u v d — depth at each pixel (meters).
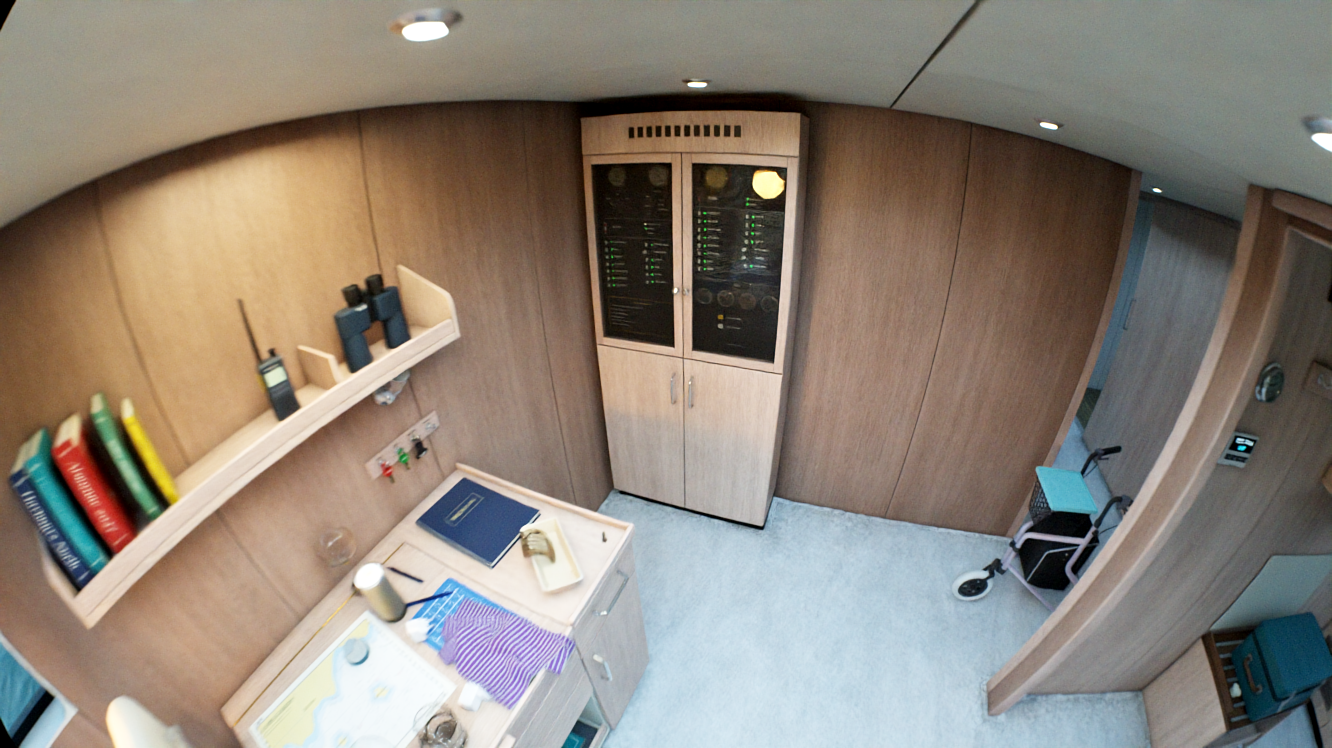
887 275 1.680
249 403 0.642
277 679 0.589
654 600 1.843
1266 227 0.359
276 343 0.694
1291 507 0.488
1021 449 1.765
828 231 1.687
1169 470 0.686
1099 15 0.190
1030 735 1.058
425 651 0.763
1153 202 1.822
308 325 0.767
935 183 1.446
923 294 1.657
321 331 0.803
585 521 1.147
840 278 1.757
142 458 0.399
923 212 1.514
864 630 1.653
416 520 1.079
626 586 1.162
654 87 1.221
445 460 1.256
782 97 1.436
